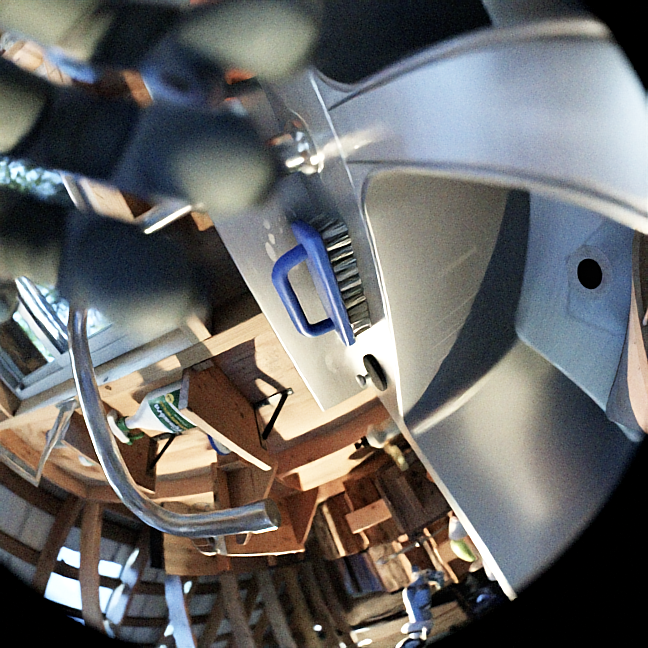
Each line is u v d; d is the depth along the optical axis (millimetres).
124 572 441
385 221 178
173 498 605
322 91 133
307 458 640
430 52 52
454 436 257
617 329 85
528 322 285
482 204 198
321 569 1616
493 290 258
